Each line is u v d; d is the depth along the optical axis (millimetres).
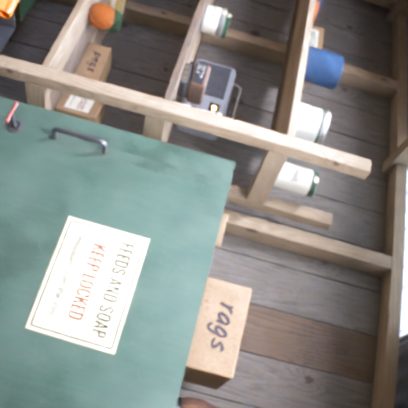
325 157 1483
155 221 1237
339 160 1486
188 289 1170
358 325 1708
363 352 1666
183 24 2155
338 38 2366
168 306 1144
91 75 1778
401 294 1705
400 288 1715
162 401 1046
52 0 2189
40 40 2085
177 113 1476
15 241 1160
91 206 1230
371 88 2201
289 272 1763
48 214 1204
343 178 1985
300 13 1993
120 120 1954
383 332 1661
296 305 1710
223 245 1773
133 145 1329
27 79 1487
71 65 1715
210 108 1769
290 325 1674
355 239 1865
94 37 1897
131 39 2159
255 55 2205
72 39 1637
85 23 1725
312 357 1634
